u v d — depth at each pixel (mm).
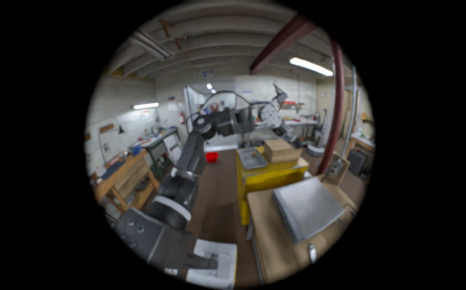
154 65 1369
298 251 196
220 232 937
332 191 401
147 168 1278
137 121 1702
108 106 876
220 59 1795
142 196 1113
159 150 2547
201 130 283
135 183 959
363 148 1070
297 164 711
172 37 692
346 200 293
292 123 2199
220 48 1396
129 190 818
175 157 2187
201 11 509
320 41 683
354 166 1150
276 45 928
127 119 1393
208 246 503
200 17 608
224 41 1063
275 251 230
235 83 2401
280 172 679
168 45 983
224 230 962
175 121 2682
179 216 157
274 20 636
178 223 145
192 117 2936
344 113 2836
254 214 418
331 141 512
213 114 293
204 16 603
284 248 231
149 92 2047
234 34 1015
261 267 405
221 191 1582
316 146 2193
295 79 2369
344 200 301
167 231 101
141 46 485
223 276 281
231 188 1633
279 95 275
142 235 74
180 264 90
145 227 88
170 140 2170
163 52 751
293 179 729
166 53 807
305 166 685
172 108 2517
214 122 285
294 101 2645
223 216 1152
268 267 173
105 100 784
